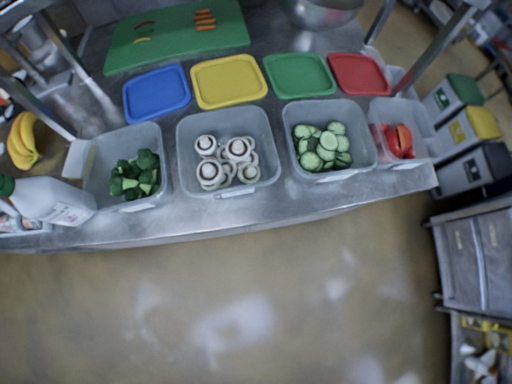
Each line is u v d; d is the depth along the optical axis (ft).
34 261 3.851
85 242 1.347
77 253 4.010
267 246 4.248
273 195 1.492
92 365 3.299
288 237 4.307
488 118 3.073
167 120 1.628
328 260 4.197
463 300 2.877
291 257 4.201
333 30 2.021
